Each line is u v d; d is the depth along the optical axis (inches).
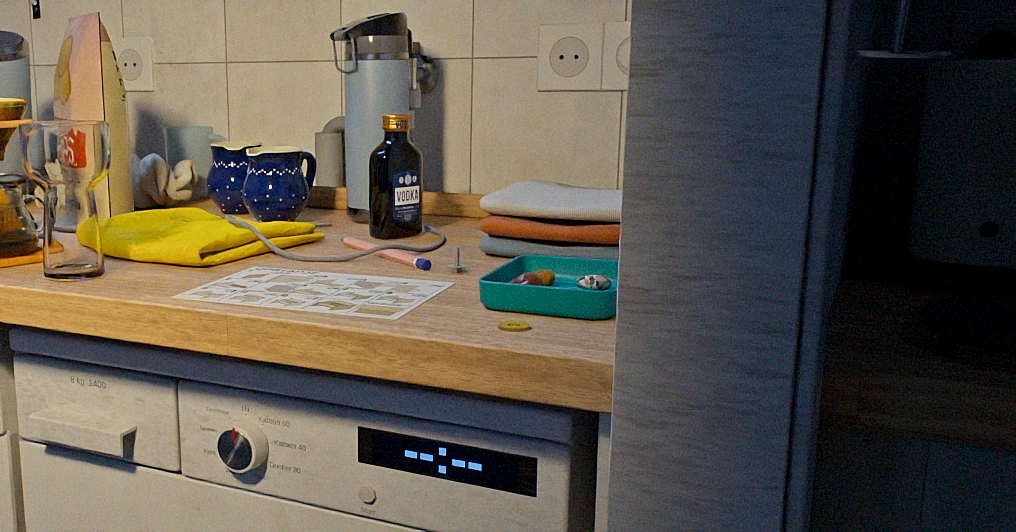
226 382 37.54
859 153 40.46
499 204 41.08
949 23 44.09
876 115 46.03
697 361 24.08
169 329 34.47
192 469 39.13
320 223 50.03
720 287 23.51
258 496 38.02
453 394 33.37
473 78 54.82
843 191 33.42
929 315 28.60
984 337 26.34
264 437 36.96
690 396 24.32
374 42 48.68
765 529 24.07
